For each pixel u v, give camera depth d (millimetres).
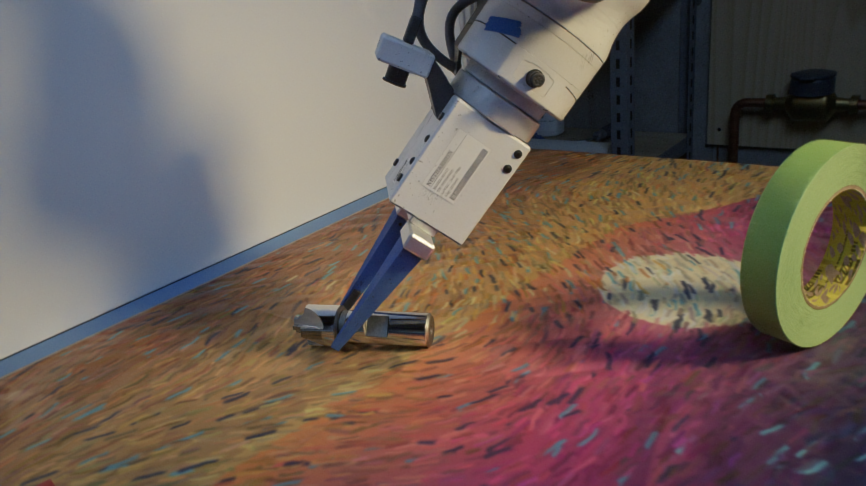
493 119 464
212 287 679
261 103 754
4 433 486
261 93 752
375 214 825
